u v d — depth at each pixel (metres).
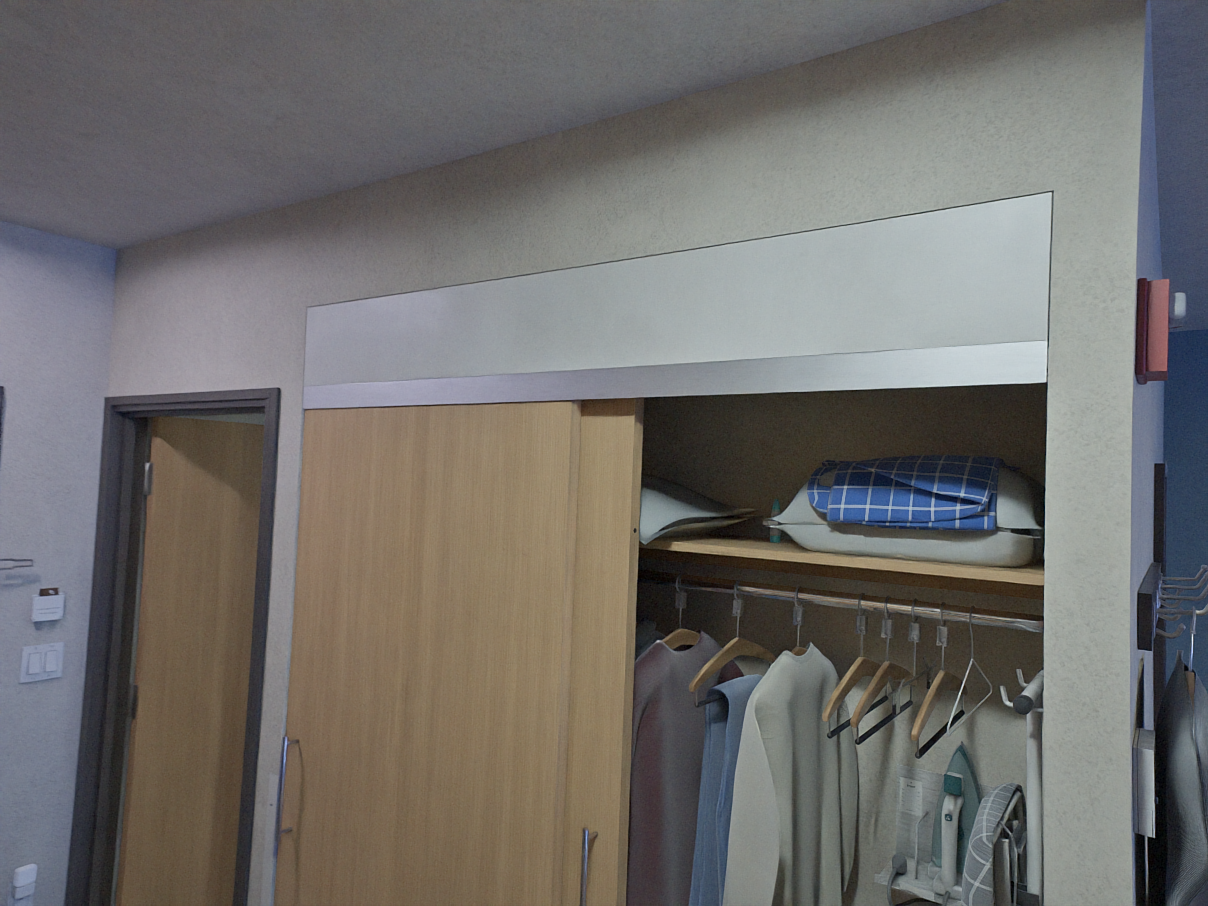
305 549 2.191
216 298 2.496
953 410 1.870
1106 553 1.138
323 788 2.090
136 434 2.886
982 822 1.395
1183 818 1.203
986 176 1.253
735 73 1.480
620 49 1.414
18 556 2.651
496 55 1.451
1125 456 1.131
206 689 3.046
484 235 1.860
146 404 2.704
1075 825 1.144
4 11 1.407
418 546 1.940
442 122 1.729
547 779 1.681
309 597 2.169
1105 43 1.175
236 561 3.130
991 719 1.794
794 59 1.427
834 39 1.363
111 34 1.455
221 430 3.078
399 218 2.032
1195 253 2.457
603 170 1.673
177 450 2.951
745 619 2.136
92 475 2.821
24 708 2.674
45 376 2.705
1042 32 1.222
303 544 2.197
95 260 2.824
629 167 1.636
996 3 1.258
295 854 2.137
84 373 2.798
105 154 2.008
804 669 1.725
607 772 1.649
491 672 1.785
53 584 2.731
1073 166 1.188
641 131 1.624
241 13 1.364
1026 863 1.458
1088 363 1.162
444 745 1.854
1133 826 1.148
